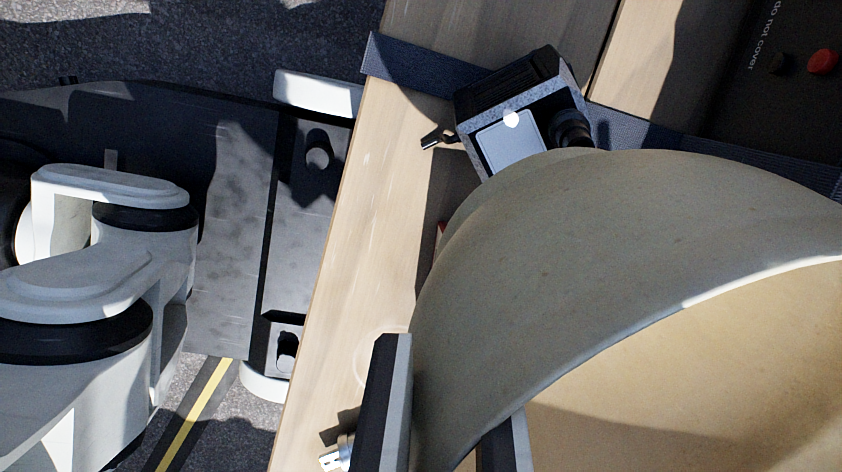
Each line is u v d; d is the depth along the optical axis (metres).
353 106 0.871
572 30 0.345
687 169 0.133
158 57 0.993
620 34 0.348
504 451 0.101
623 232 0.117
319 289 0.378
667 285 0.100
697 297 0.097
